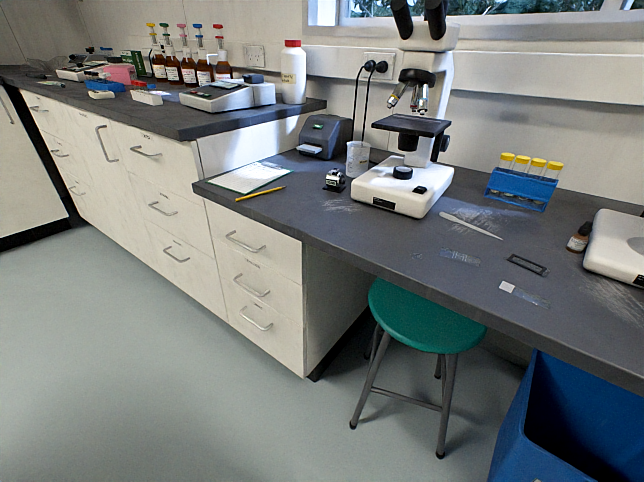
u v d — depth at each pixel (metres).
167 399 1.119
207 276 1.190
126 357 1.260
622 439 0.841
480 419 1.088
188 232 1.123
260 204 0.795
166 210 1.156
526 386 0.780
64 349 1.288
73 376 1.189
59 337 1.337
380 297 0.873
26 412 1.078
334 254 0.659
